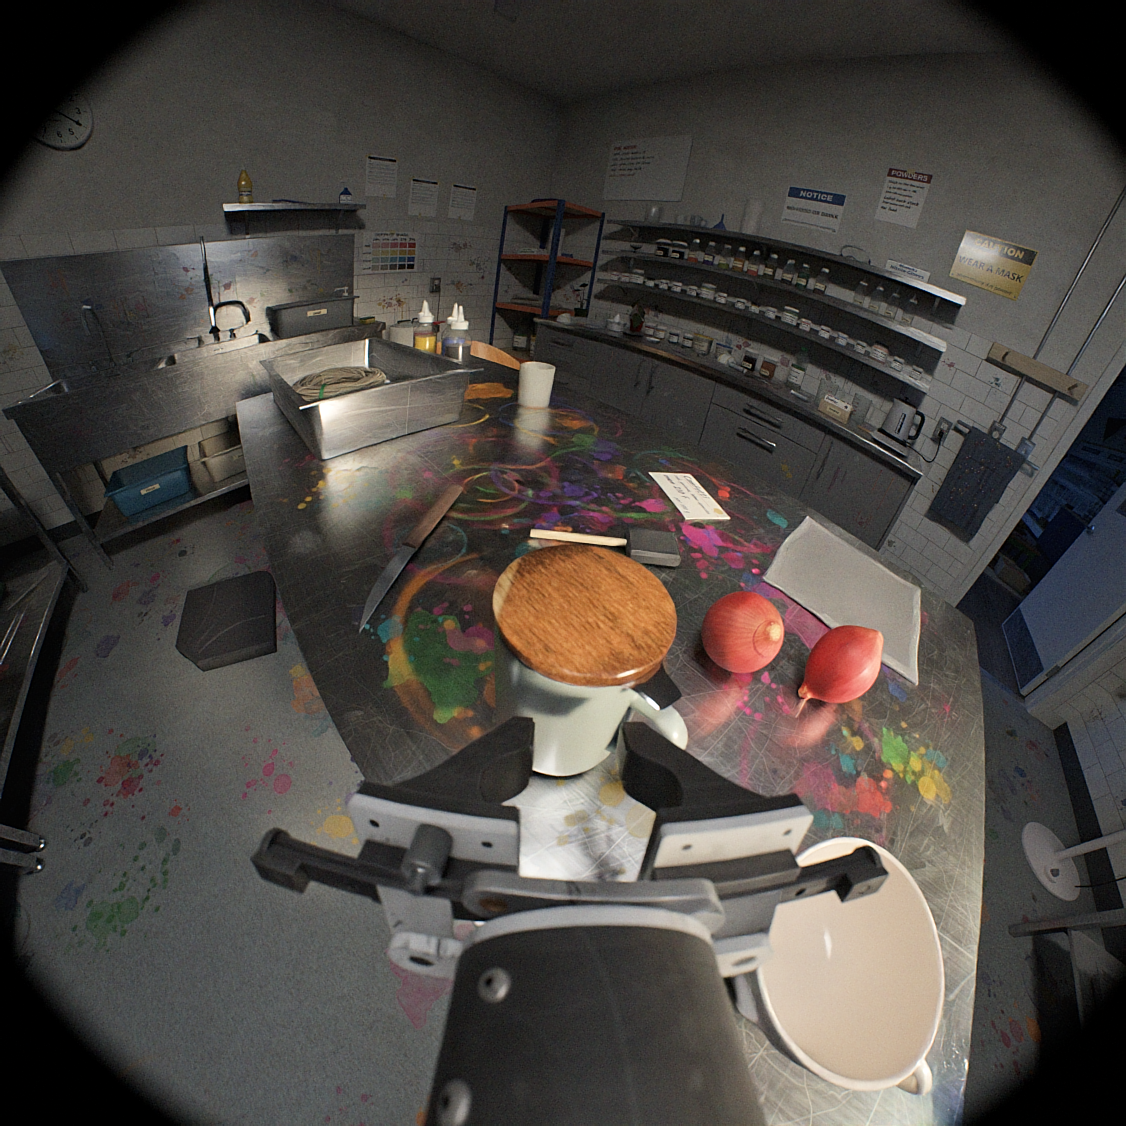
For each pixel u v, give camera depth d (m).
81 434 0.916
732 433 1.820
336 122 1.243
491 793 0.120
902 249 1.199
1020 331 0.979
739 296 1.951
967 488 1.381
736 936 0.062
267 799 0.810
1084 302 0.749
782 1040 0.083
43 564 1.128
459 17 1.006
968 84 0.661
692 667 0.342
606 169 2.040
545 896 0.060
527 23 1.058
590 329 2.123
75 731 0.698
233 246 1.321
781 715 0.308
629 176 1.961
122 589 1.182
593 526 0.488
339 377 0.818
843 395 1.783
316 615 0.318
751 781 0.258
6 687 0.564
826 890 0.075
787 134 1.244
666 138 1.654
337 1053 0.405
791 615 0.414
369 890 0.071
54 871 0.433
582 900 0.060
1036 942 0.559
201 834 0.662
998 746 1.198
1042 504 4.758
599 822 0.227
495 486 0.530
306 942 0.564
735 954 0.056
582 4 0.916
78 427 0.896
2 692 0.549
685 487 0.607
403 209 1.868
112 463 1.382
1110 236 0.596
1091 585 1.225
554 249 2.206
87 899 0.429
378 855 0.074
